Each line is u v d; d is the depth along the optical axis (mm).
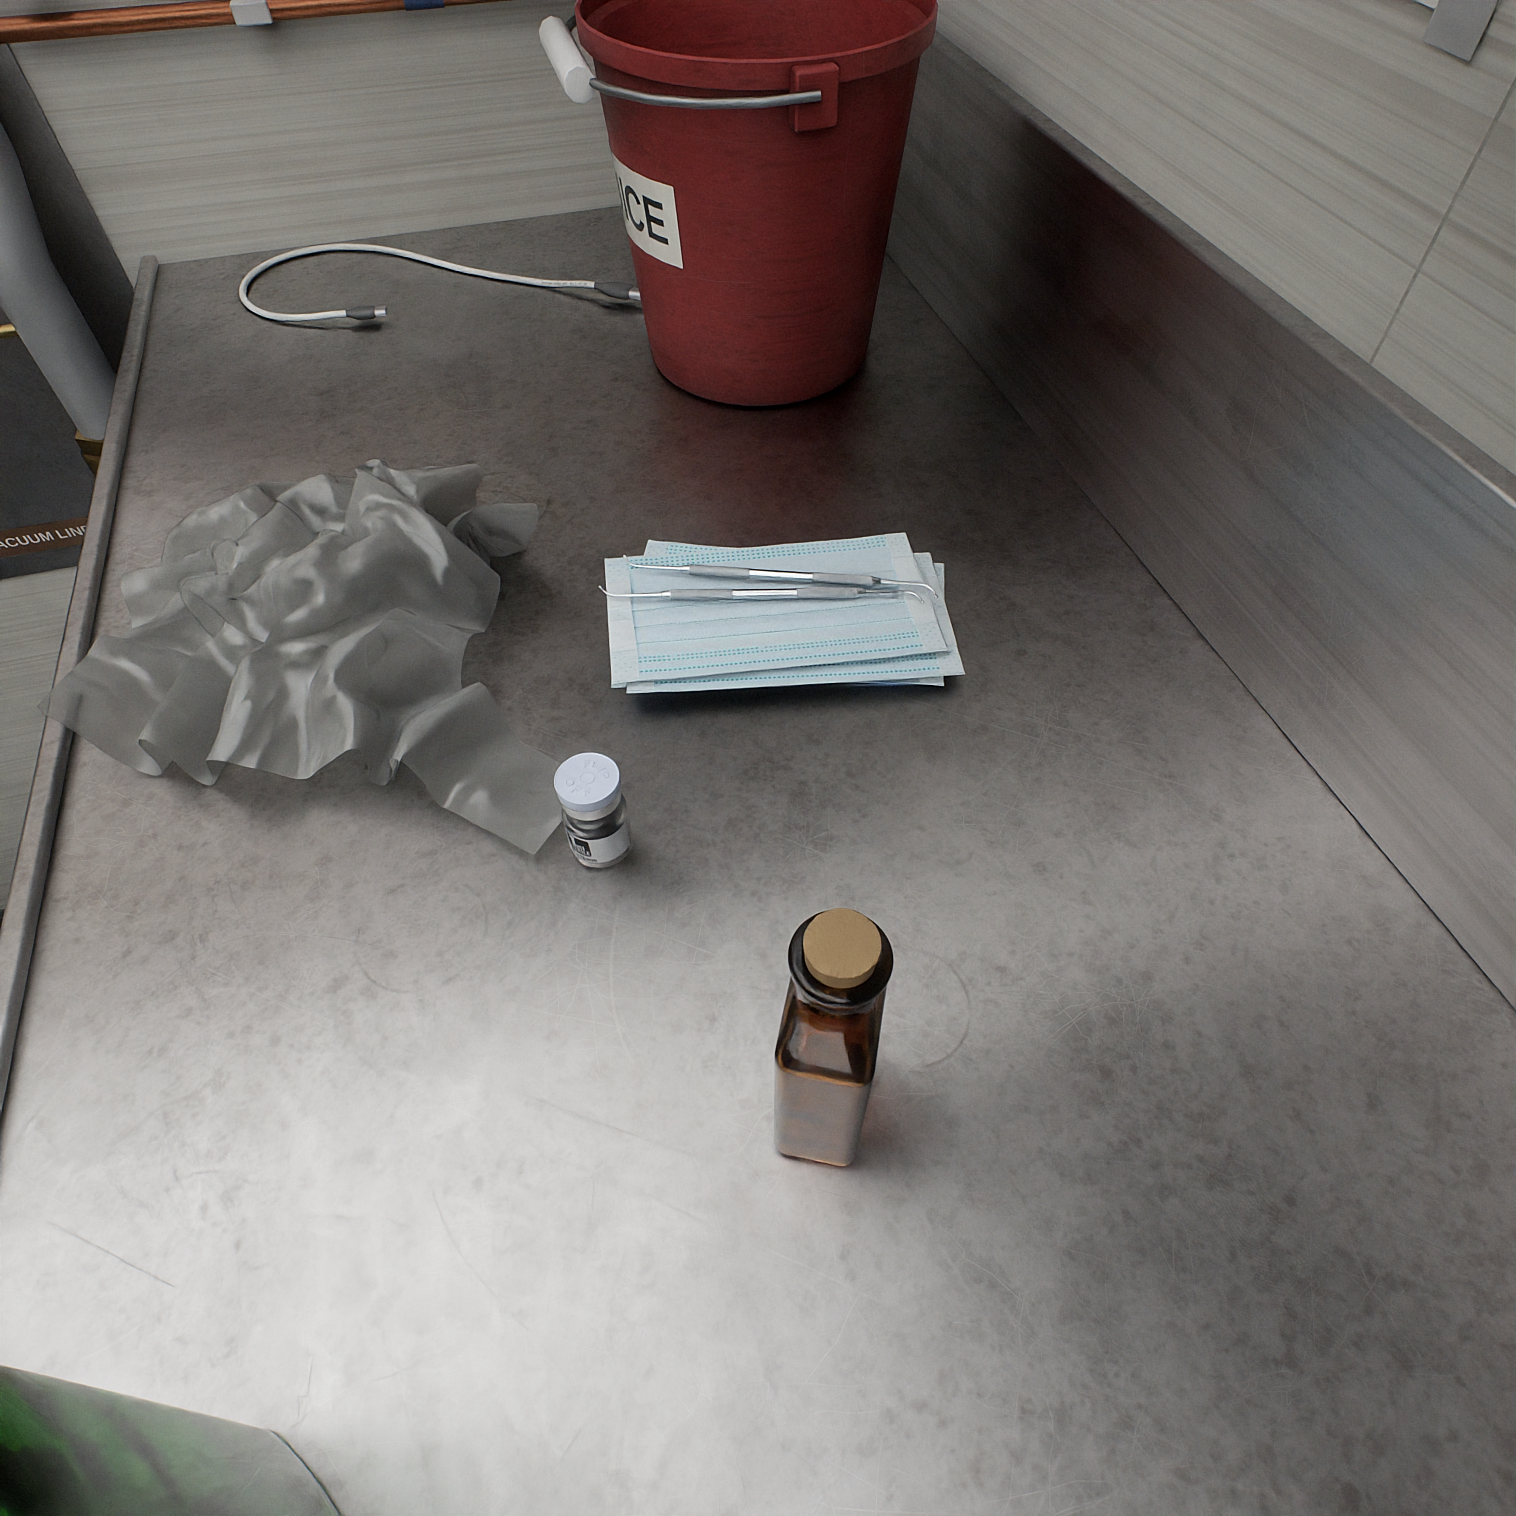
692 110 528
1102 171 535
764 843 453
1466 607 379
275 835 458
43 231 786
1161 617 547
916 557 563
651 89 530
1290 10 411
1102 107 539
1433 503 383
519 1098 380
